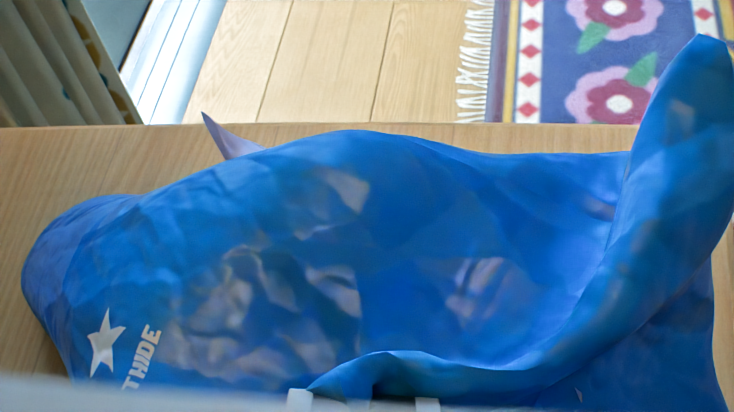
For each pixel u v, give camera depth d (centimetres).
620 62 133.5
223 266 23.4
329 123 36.3
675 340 23.6
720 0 138.2
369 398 17.0
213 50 152.3
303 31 151.0
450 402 17.5
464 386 16.8
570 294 23.0
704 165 17.5
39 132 39.1
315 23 151.7
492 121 131.2
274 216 23.4
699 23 135.8
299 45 149.0
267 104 142.0
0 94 63.5
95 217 29.3
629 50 134.7
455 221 23.5
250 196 23.6
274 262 23.3
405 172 23.6
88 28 76.8
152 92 147.2
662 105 18.1
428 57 142.1
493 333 23.0
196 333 23.2
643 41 135.3
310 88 142.4
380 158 23.5
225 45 152.5
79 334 25.6
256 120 140.5
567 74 133.8
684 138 17.6
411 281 23.5
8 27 63.5
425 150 23.8
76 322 25.9
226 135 28.8
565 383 21.0
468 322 23.3
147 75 150.0
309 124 36.4
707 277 23.4
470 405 17.5
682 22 136.5
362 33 148.1
